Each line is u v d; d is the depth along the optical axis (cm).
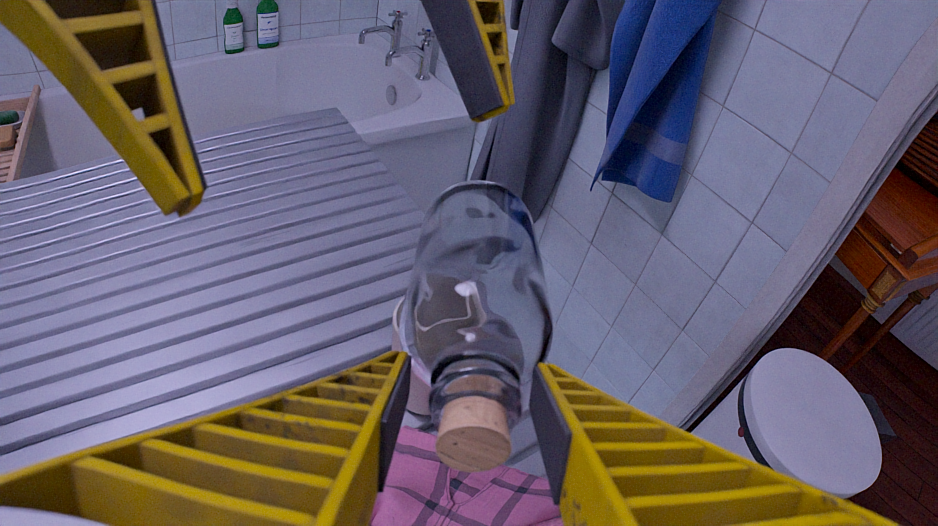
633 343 113.1
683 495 5.5
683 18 65.9
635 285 108.4
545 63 94.7
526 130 102.1
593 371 128.2
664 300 102.0
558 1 87.0
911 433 138.1
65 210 56.2
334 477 6.2
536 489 39.3
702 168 85.7
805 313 180.5
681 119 79.0
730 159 80.2
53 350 40.8
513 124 101.6
